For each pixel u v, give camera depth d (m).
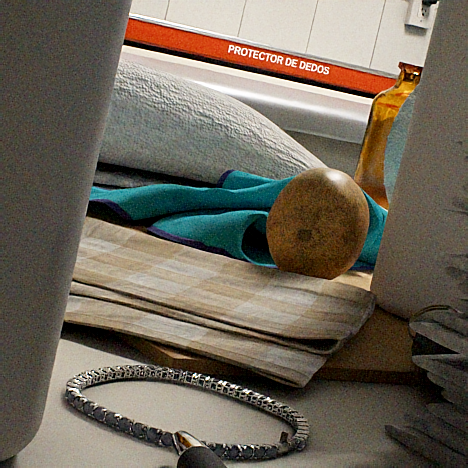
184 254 0.499
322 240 0.509
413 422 0.348
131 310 0.400
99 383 0.338
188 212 0.595
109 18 0.244
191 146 0.742
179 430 0.288
